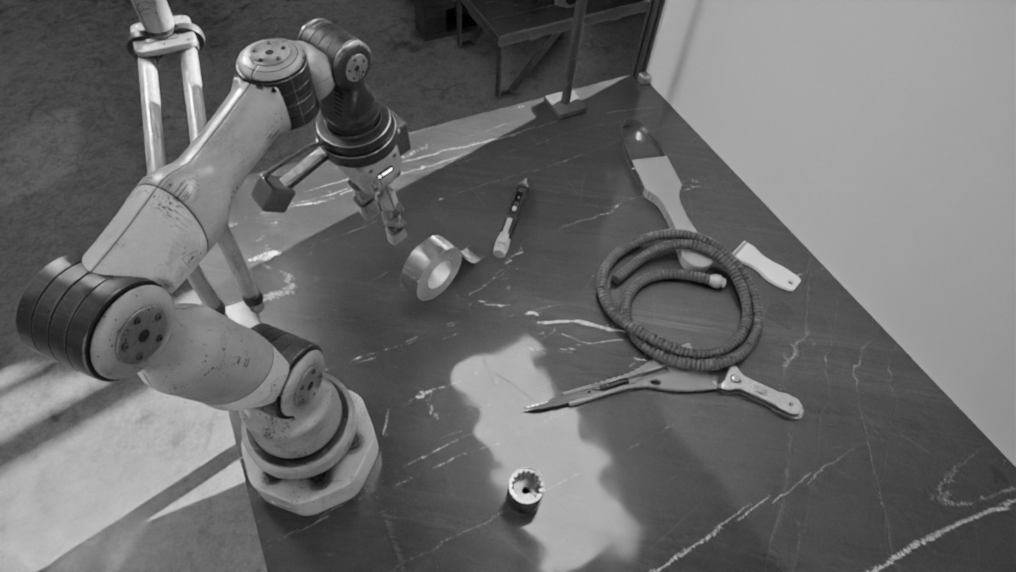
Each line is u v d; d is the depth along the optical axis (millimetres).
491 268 947
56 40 2466
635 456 786
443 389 824
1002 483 793
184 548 1406
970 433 832
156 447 1537
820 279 973
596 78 2528
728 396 843
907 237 841
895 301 891
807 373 872
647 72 1239
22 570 1360
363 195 641
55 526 1417
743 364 874
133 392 1618
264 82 427
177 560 1391
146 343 372
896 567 725
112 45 2468
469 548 710
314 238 961
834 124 887
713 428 814
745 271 947
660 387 836
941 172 770
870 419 835
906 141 798
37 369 1640
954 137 742
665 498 757
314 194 1015
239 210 986
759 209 1055
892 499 772
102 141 2150
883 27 777
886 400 854
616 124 1164
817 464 794
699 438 805
